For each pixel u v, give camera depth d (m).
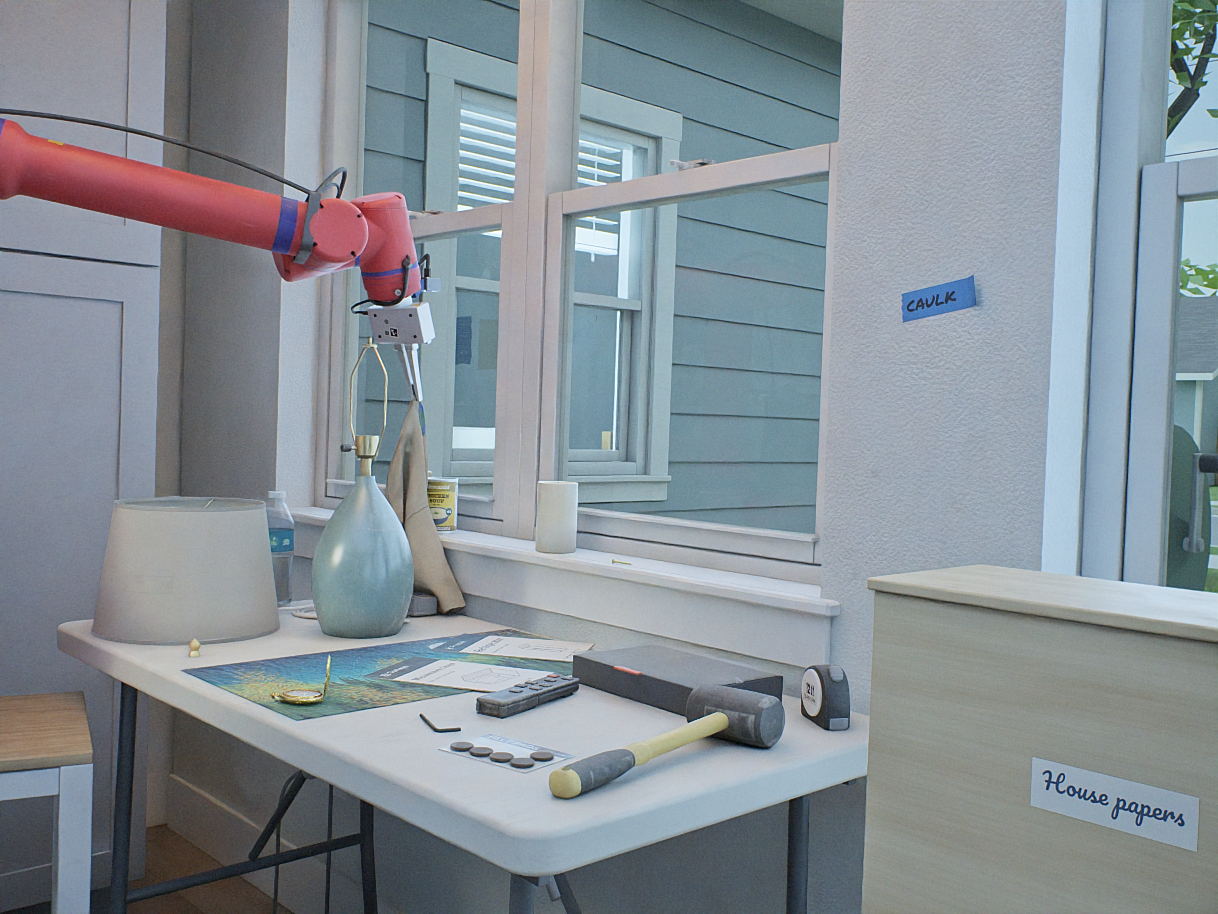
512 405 2.145
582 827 1.014
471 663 1.629
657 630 1.718
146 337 2.346
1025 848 0.663
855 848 1.479
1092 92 1.337
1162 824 0.608
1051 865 0.652
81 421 2.273
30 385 2.206
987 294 1.351
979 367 1.358
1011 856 0.669
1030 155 1.314
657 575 1.699
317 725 1.295
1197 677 0.596
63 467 2.253
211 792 2.839
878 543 1.457
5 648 2.195
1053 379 1.301
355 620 1.784
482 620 1.996
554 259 2.071
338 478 2.620
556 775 1.075
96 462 2.296
